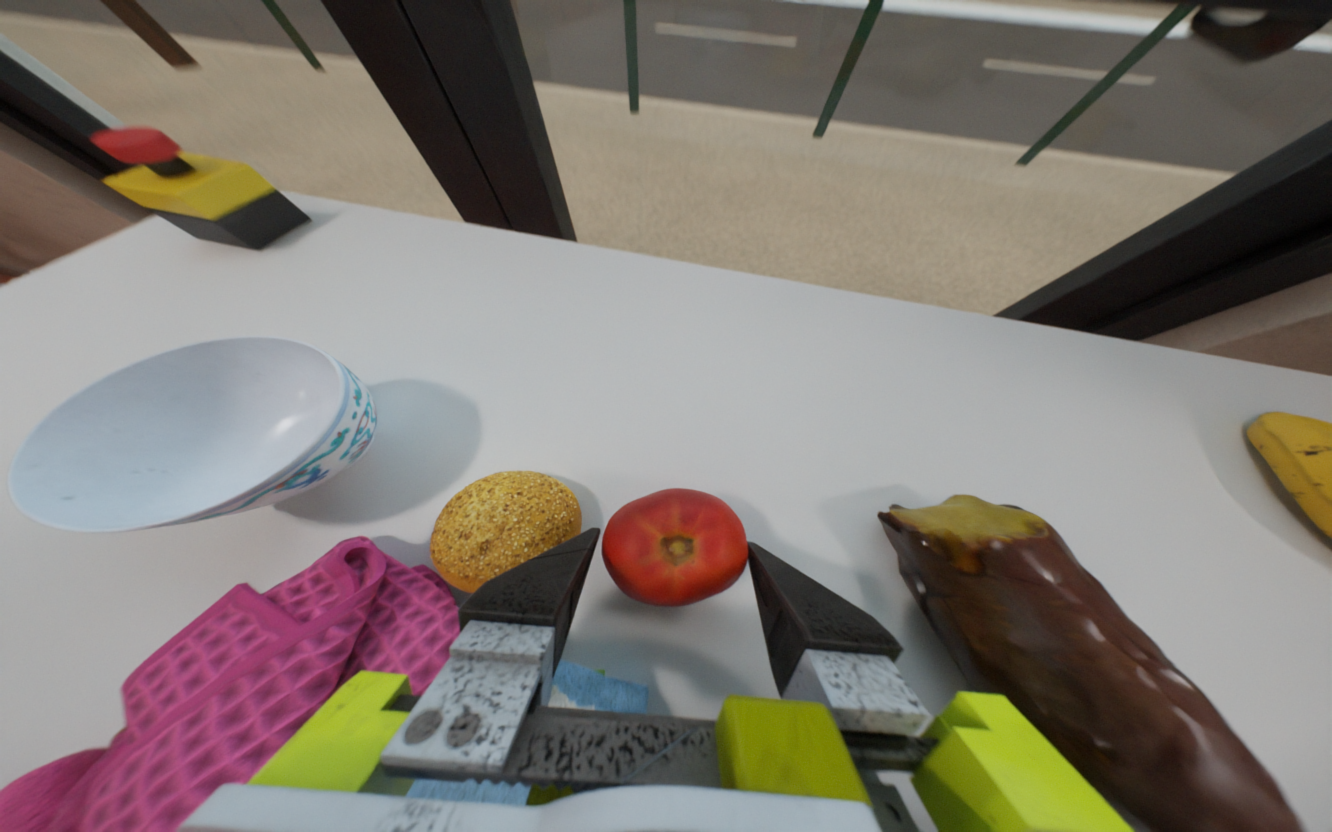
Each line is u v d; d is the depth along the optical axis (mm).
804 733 60
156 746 93
